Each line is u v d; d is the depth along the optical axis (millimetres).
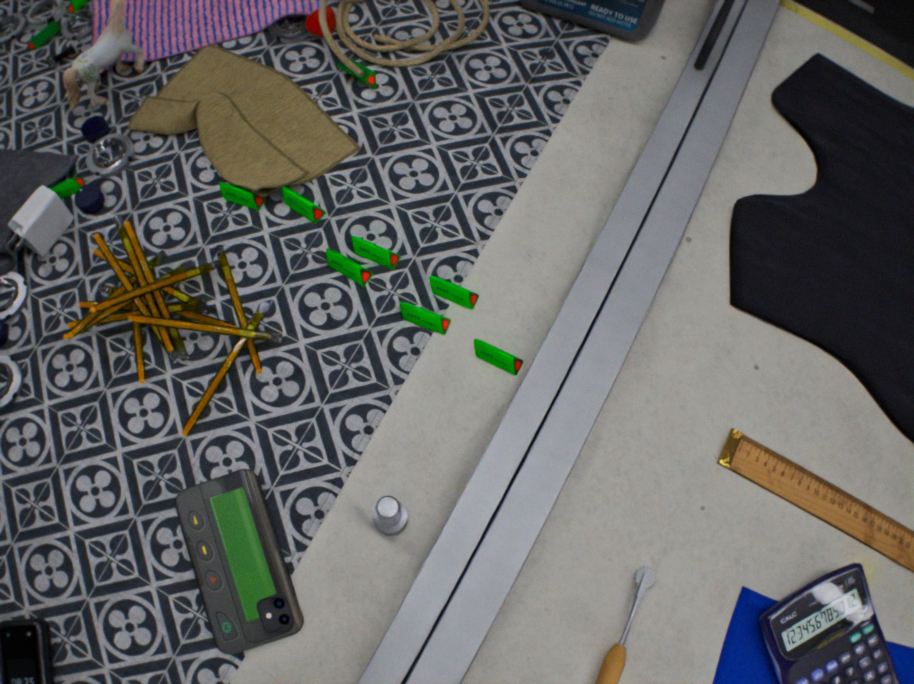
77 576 632
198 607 626
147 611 624
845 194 744
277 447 667
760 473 658
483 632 585
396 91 782
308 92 782
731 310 711
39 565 634
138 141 765
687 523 651
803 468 659
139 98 784
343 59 766
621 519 652
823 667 596
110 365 689
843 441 673
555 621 626
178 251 724
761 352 698
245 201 731
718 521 651
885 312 703
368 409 678
